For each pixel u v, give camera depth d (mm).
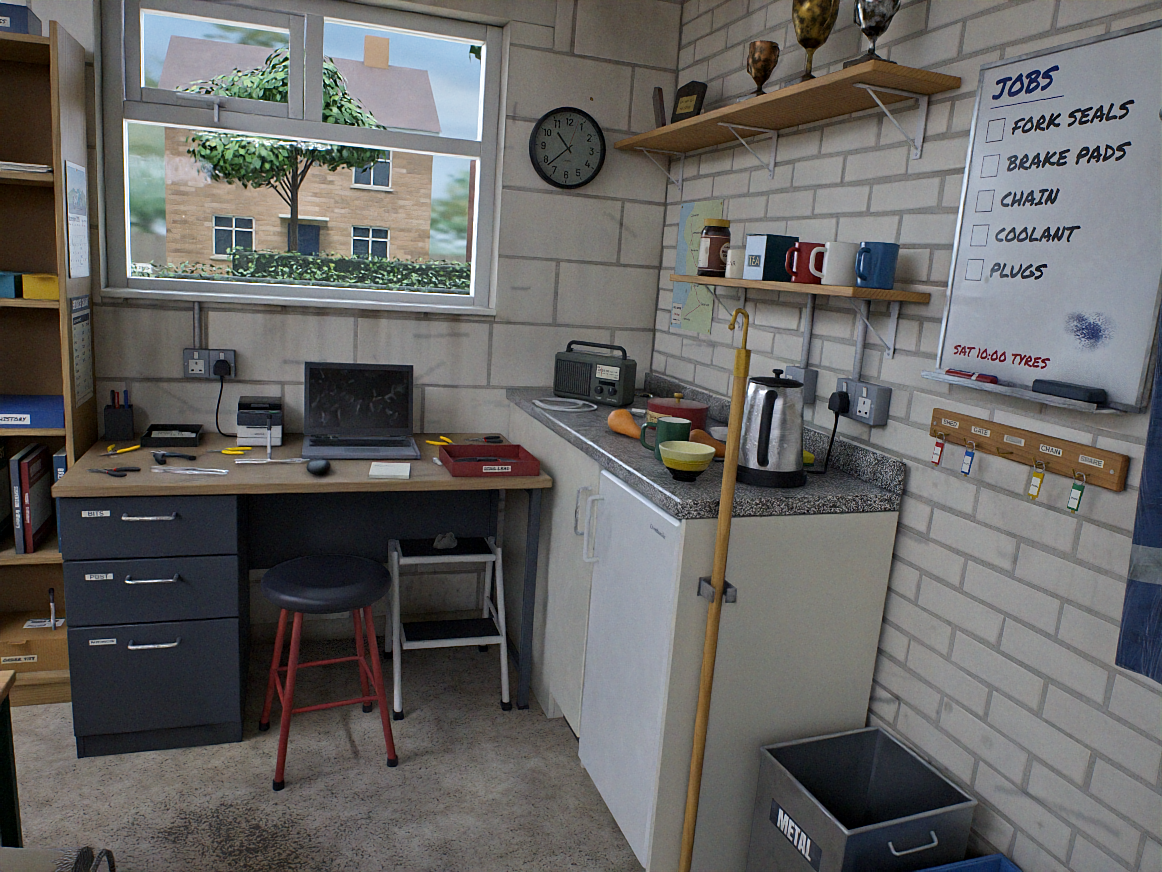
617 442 2093
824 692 1818
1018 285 1486
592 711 2089
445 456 2358
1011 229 1500
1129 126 1281
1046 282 1430
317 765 2147
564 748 2312
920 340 1746
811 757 1713
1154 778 1255
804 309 2140
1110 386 1315
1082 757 1373
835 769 1746
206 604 2094
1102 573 1346
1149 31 1247
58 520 2247
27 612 2459
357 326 2676
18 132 2242
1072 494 1352
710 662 1649
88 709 2051
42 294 2148
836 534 1736
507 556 2914
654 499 1701
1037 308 1447
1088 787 1364
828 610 1772
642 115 2838
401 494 2756
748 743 1777
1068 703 1401
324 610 1990
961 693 1631
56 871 932
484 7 2594
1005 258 1513
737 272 2204
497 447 2515
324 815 1956
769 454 1743
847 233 1972
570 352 2747
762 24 2326
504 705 2478
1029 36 1478
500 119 2750
